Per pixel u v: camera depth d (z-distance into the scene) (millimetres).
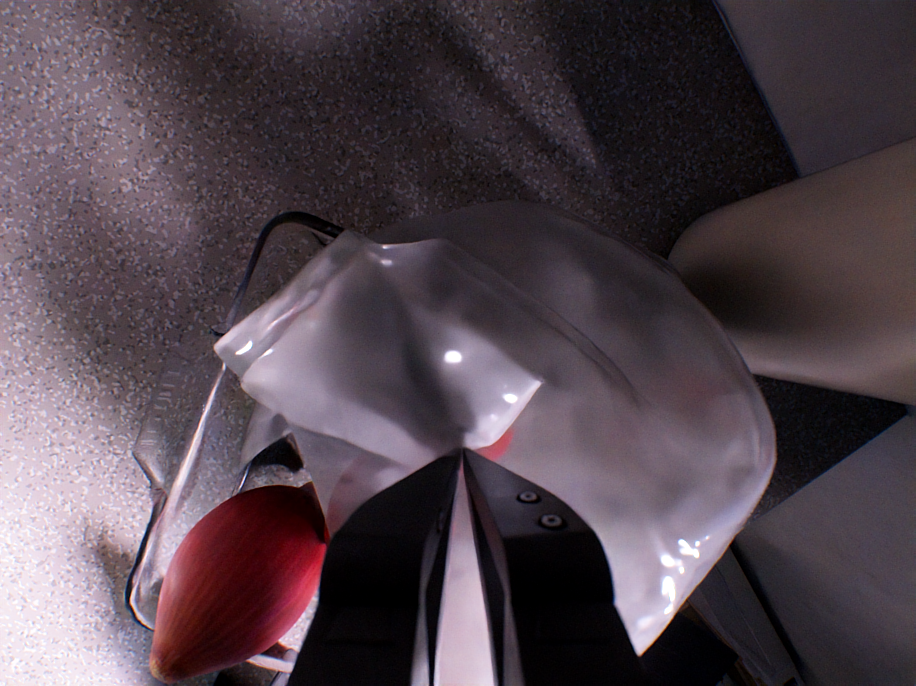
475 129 210
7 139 191
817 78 194
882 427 246
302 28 198
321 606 58
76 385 203
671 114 218
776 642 660
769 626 656
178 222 201
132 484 210
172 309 204
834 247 126
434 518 73
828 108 197
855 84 182
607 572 58
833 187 136
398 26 202
